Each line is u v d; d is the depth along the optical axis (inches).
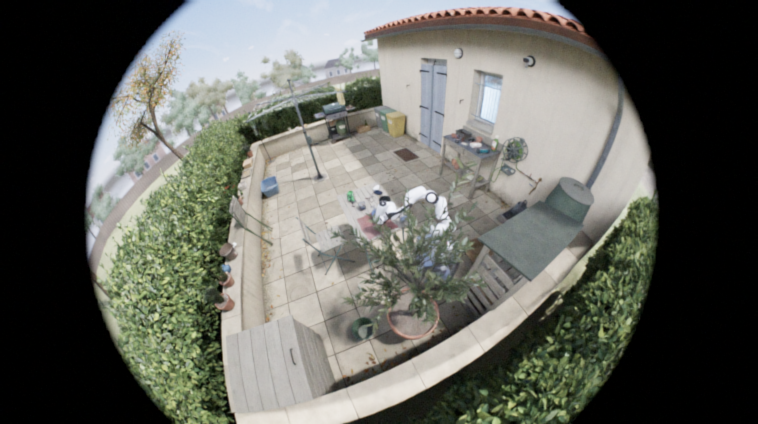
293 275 100.87
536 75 64.40
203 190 93.52
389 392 45.10
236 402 35.97
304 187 158.19
